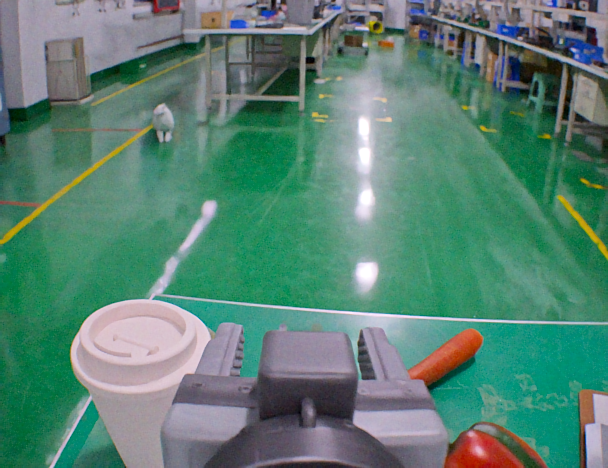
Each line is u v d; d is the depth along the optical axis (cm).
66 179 309.5
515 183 321.7
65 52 492.8
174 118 450.8
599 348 48.3
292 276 211.5
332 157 354.0
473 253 232.2
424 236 247.3
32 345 161.5
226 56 673.4
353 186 305.0
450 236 247.9
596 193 313.3
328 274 213.6
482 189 308.6
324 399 12.6
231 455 10.6
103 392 27.2
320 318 54.4
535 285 206.2
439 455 12.5
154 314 33.7
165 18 879.9
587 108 374.1
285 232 247.8
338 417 12.7
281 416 12.5
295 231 249.1
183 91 569.1
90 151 363.0
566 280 209.7
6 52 434.6
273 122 438.6
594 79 357.2
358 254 229.6
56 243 230.7
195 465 12.5
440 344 50.3
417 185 310.2
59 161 342.8
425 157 362.3
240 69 723.6
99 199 280.2
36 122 454.2
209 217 261.2
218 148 368.0
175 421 12.7
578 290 201.8
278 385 12.5
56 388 143.8
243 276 210.5
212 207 272.6
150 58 836.1
